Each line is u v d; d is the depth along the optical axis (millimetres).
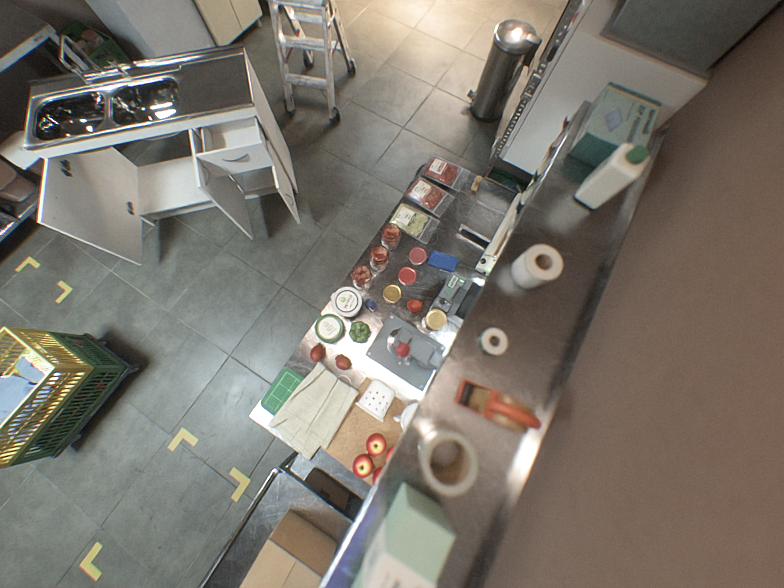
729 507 276
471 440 621
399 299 1273
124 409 1908
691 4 695
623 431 432
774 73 549
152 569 1661
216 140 1785
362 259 1325
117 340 2037
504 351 677
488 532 572
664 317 479
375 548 523
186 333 2061
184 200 2194
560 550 418
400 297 1266
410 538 477
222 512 1751
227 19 2658
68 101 1593
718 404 334
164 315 2098
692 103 790
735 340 355
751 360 327
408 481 596
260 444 1864
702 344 392
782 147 443
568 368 645
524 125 1148
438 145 2589
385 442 1061
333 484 1355
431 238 1362
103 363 1739
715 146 597
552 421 601
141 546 1692
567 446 522
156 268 2199
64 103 1596
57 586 1627
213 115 1593
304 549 910
